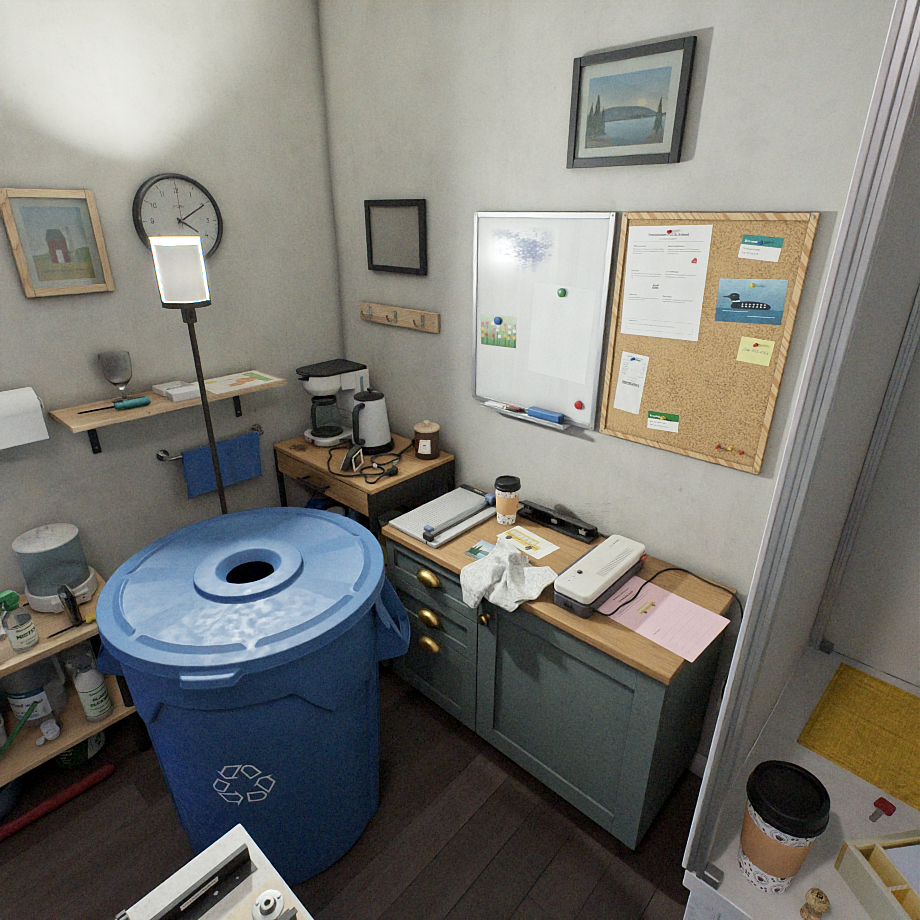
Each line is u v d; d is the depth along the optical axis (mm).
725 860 762
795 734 947
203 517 2251
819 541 834
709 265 1409
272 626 1280
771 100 1238
